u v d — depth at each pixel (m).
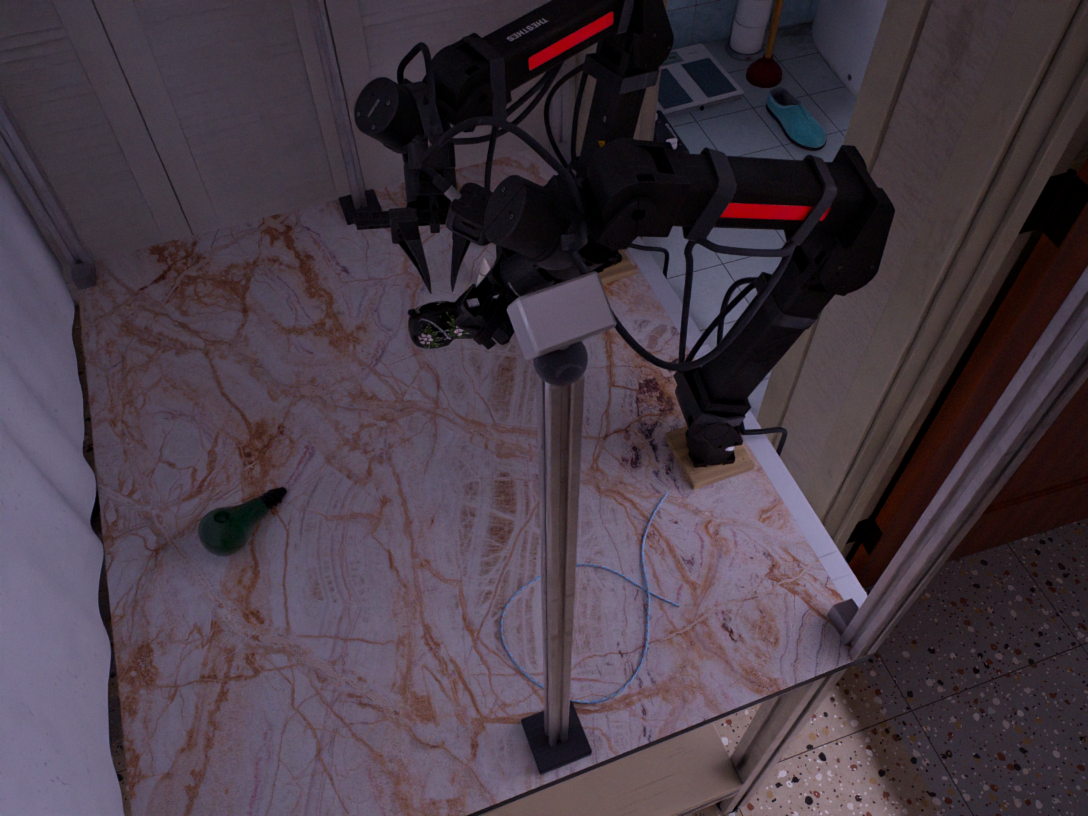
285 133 2.186
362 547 1.127
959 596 1.923
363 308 1.362
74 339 2.380
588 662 1.037
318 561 1.116
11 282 1.126
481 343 0.867
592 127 1.204
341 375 1.287
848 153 0.861
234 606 1.083
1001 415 0.677
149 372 1.295
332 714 1.006
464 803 0.949
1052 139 0.992
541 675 1.028
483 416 1.242
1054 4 0.885
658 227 0.805
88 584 1.071
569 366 0.447
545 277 0.854
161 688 1.025
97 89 1.949
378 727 0.997
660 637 1.053
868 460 1.524
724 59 3.078
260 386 1.277
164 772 0.972
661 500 1.156
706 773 1.495
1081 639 1.864
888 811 1.676
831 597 1.079
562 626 0.726
